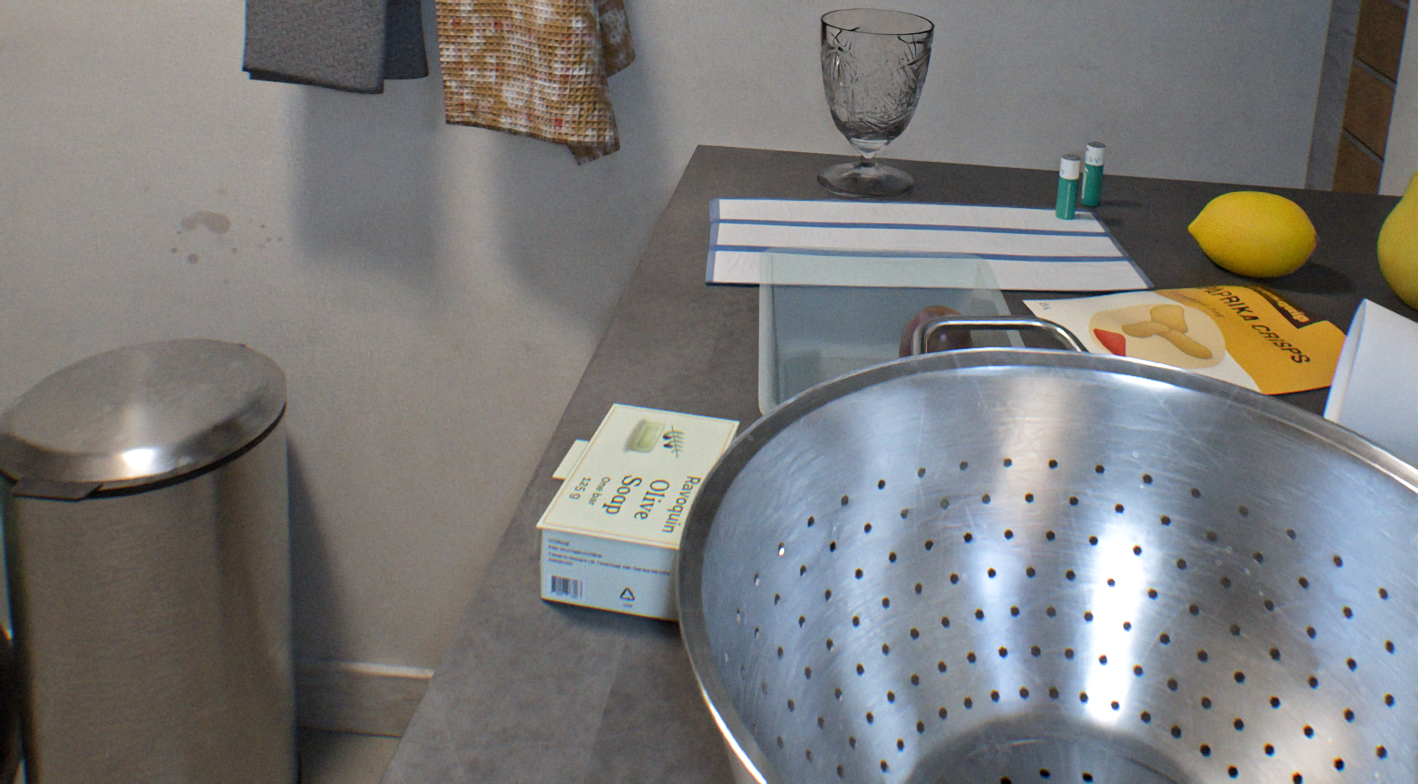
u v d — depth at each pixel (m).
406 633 1.479
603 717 0.417
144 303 1.405
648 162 1.335
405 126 1.342
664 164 1.335
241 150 1.359
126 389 1.226
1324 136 1.252
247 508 1.230
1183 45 1.275
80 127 1.364
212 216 1.378
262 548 1.259
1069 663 0.410
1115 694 0.404
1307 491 0.399
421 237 1.369
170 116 1.355
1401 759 0.349
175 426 1.187
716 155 0.993
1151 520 0.425
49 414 1.190
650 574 0.460
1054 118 1.299
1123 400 0.430
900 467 0.419
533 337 1.387
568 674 0.435
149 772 1.207
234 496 1.212
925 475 0.424
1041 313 0.737
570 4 1.187
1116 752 0.390
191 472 1.168
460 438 1.419
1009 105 1.299
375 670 1.478
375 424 1.421
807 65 1.302
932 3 1.281
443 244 1.369
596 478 0.495
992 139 1.308
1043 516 0.431
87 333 1.418
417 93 1.333
